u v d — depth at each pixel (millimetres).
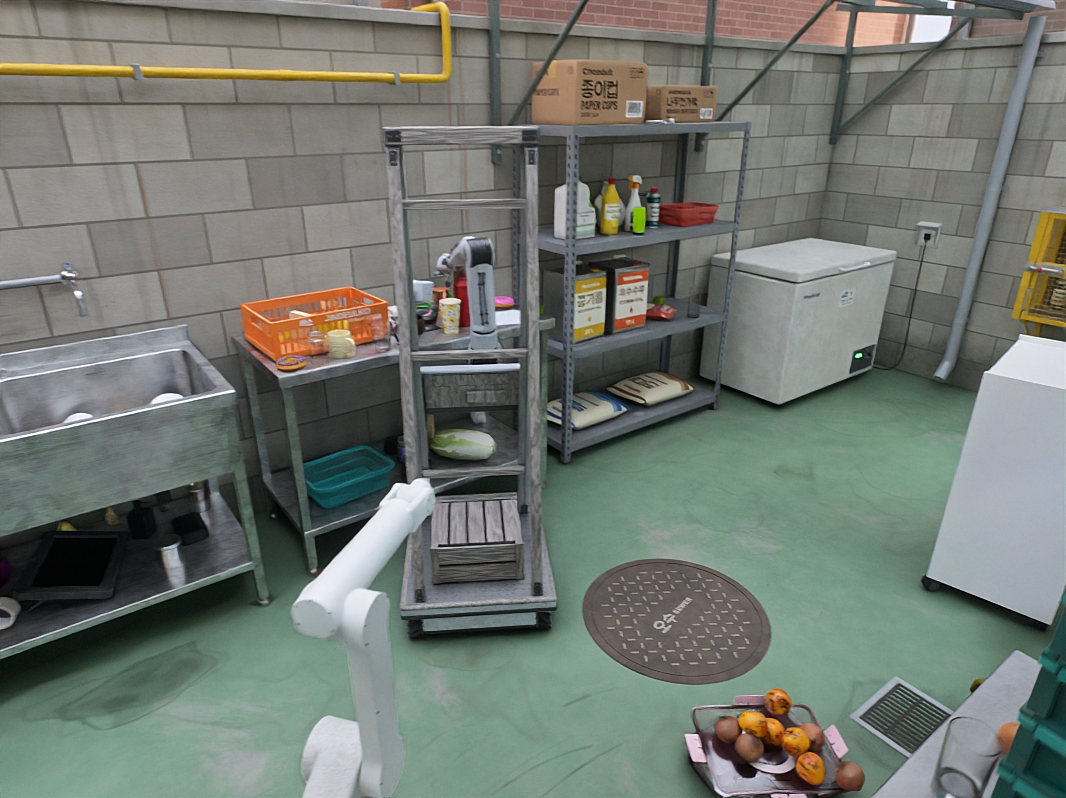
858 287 4473
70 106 2384
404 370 2234
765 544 3055
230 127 2696
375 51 2928
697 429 4146
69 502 2139
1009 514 2477
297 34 2730
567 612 2647
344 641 1362
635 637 2518
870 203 4949
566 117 3208
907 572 2870
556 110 3250
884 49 4612
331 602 1338
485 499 2788
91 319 2626
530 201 2142
